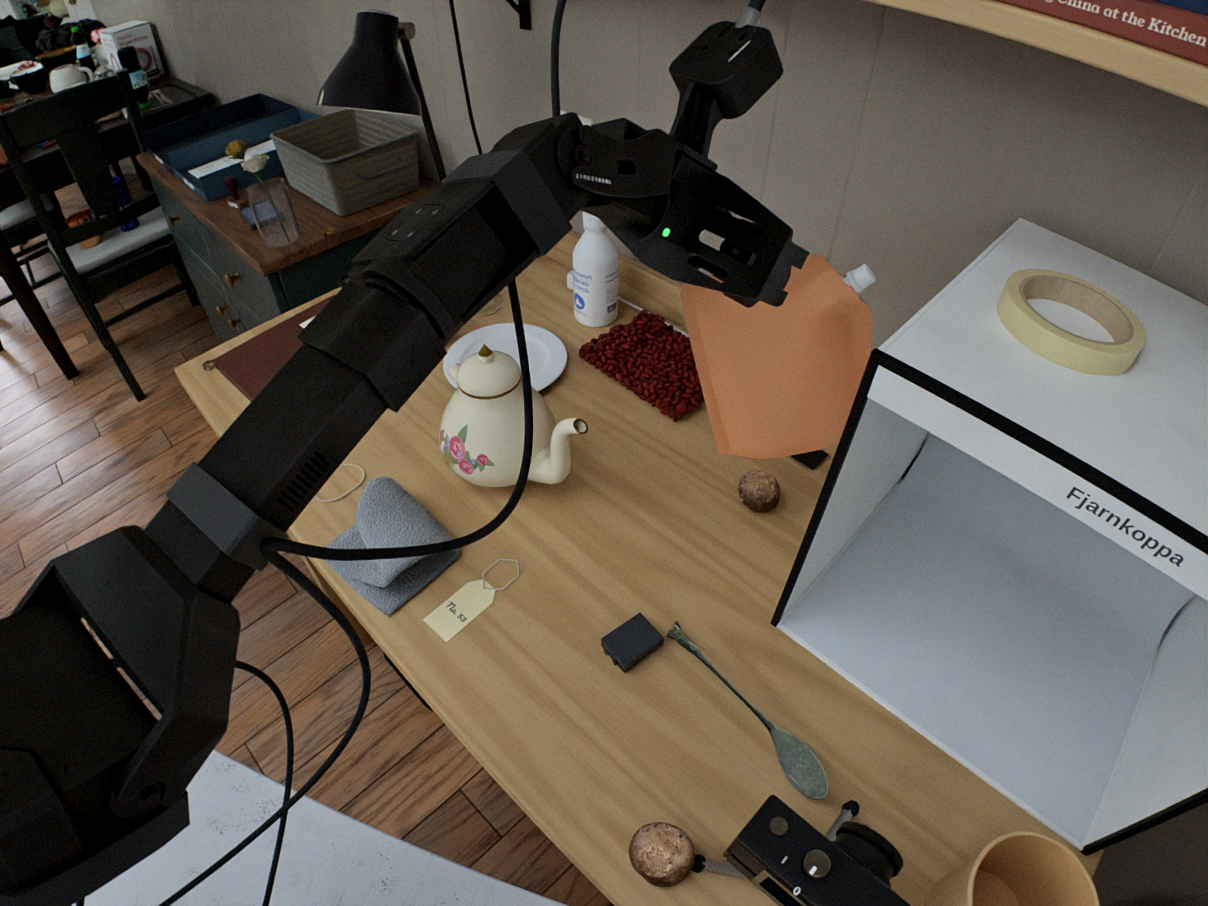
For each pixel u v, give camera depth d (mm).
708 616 613
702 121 330
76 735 172
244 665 364
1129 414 344
